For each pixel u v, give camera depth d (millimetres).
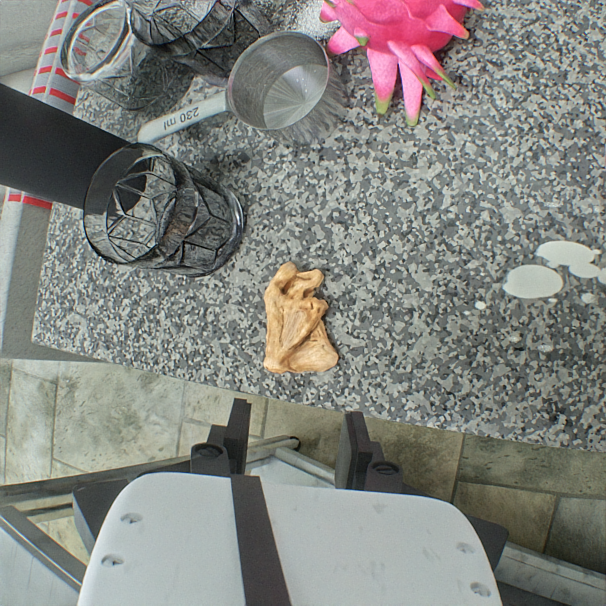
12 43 939
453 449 1260
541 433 371
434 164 418
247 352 463
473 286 400
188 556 123
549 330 376
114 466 1620
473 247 402
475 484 1232
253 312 464
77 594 508
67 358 722
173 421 1551
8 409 1828
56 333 548
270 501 154
